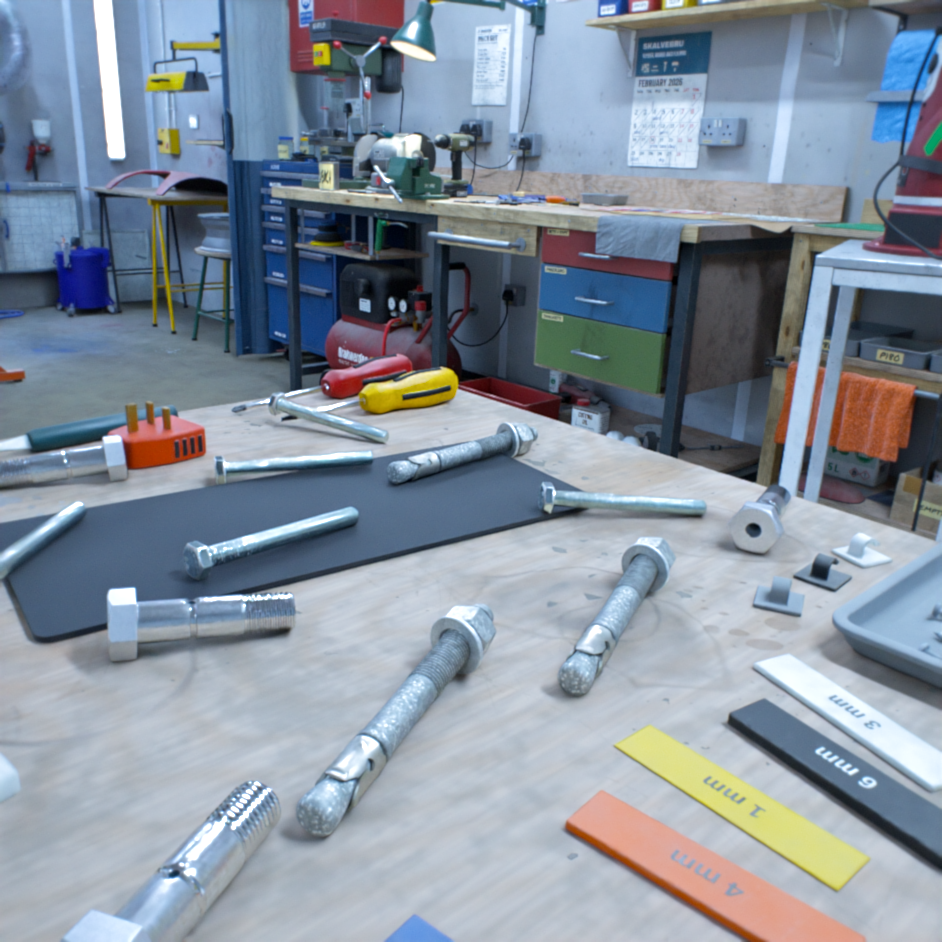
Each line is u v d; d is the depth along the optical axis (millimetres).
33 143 5611
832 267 1399
